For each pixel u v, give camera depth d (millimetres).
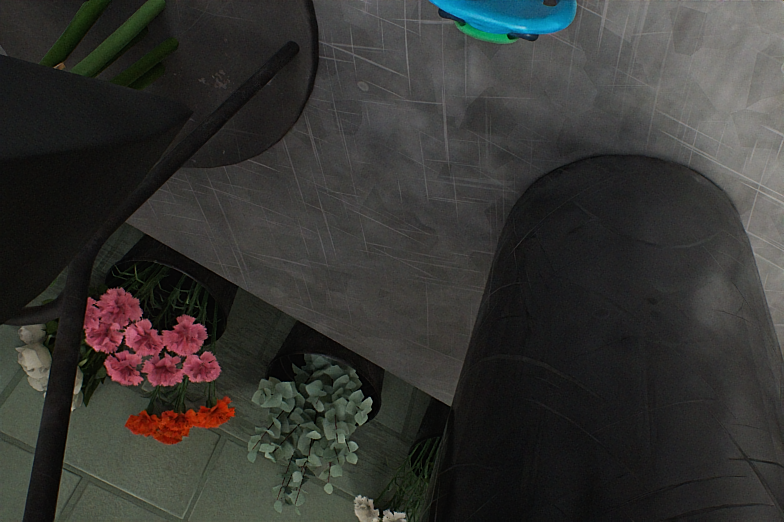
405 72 298
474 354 260
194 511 1432
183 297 1598
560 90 288
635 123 291
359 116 317
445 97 302
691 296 236
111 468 1394
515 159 315
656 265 245
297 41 292
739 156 291
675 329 223
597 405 203
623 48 271
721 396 207
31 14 310
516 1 234
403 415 1824
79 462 1370
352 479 1652
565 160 310
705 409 202
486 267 362
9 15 313
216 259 402
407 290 385
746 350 227
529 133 305
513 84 291
